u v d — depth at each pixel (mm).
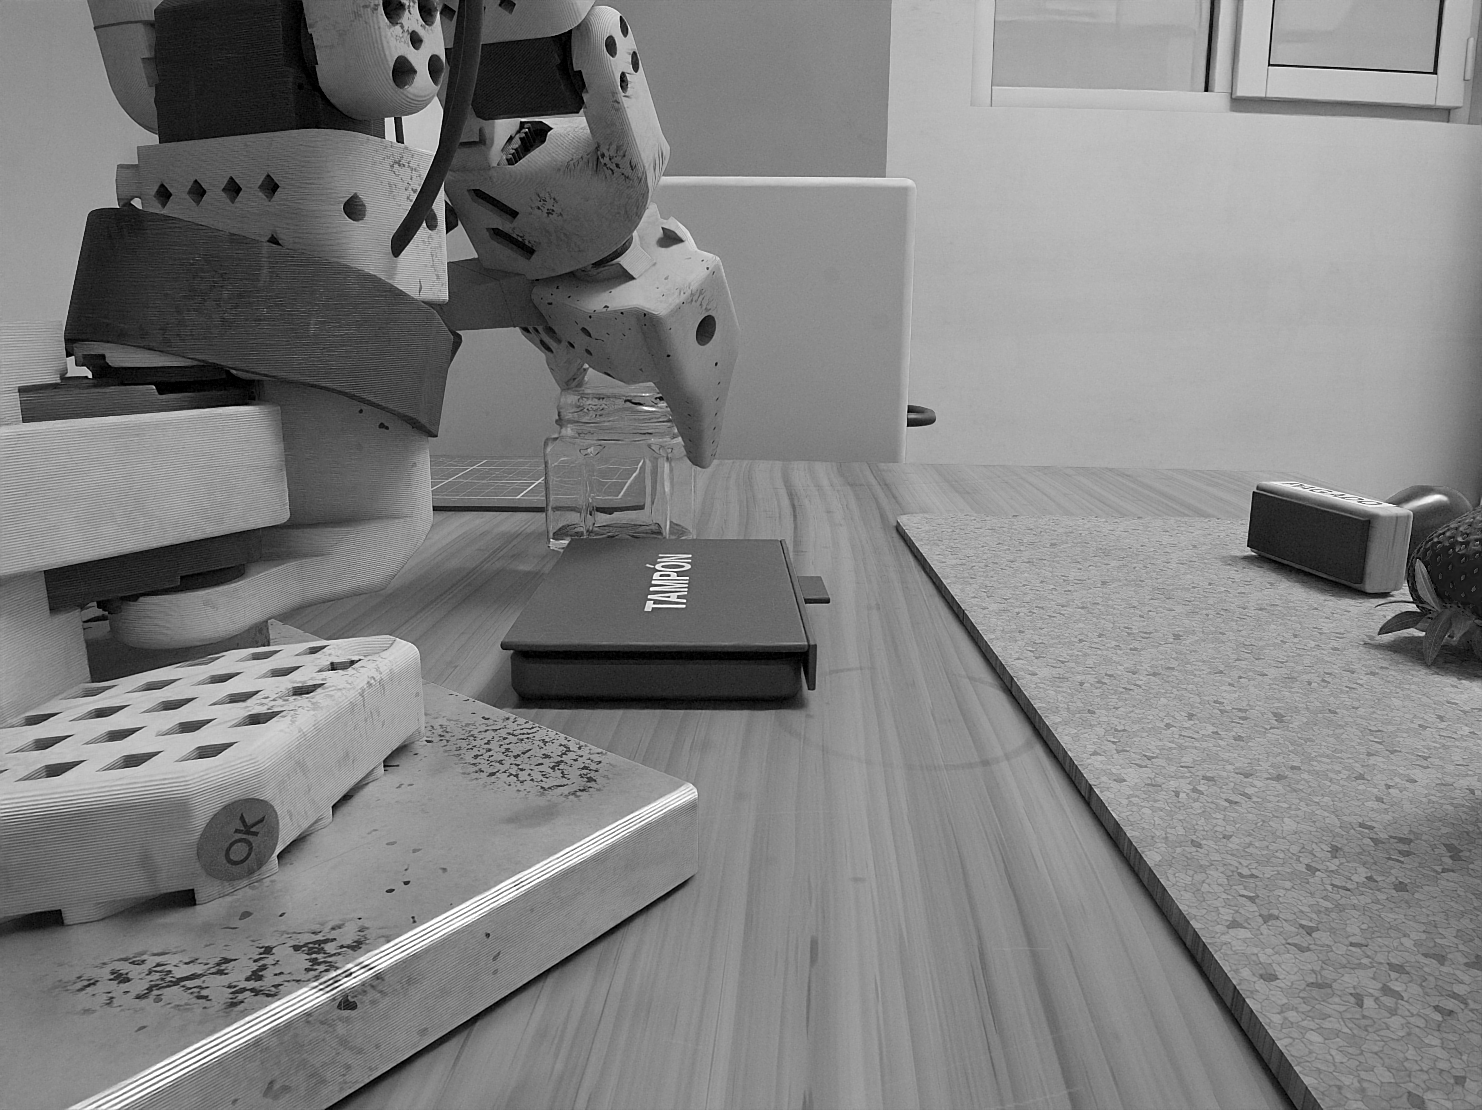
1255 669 246
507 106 255
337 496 188
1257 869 153
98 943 110
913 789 190
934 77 1637
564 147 271
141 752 122
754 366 704
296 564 177
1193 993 130
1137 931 145
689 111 1092
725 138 1097
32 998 100
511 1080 115
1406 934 135
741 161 1101
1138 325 1711
